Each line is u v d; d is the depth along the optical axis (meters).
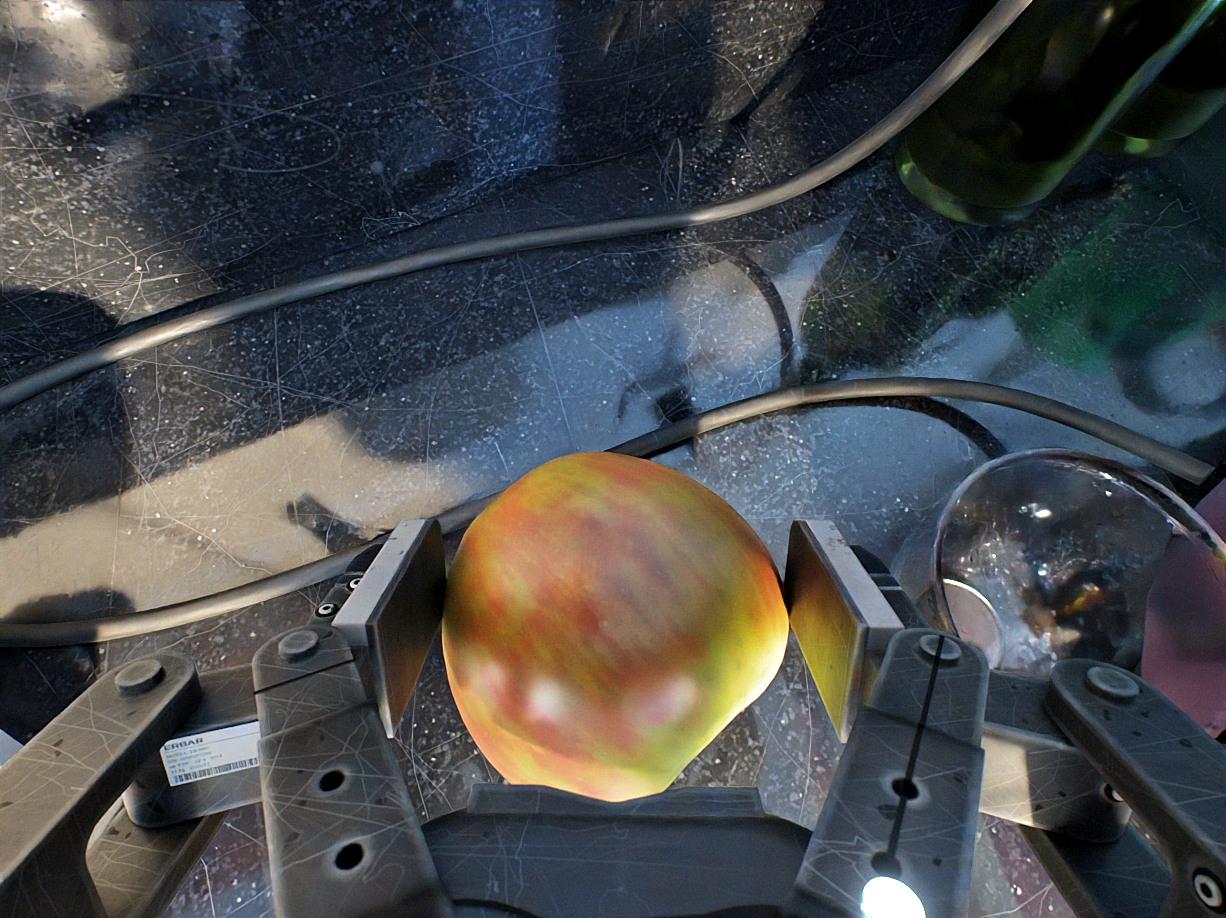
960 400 0.210
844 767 0.063
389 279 0.225
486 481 0.195
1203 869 0.060
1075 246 0.237
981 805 0.085
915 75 0.273
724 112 0.254
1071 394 0.211
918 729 0.067
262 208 0.199
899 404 0.209
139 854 0.081
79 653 0.173
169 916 0.150
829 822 0.057
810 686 0.173
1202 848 0.061
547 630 0.109
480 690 0.117
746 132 0.258
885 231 0.238
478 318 0.219
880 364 0.215
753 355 0.215
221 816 0.090
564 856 0.061
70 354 0.210
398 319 0.218
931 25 0.265
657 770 0.112
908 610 0.104
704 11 0.210
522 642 0.111
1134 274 0.232
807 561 0.118
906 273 0.230
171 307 0.216
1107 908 0.074
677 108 0.241
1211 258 0.236
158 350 0.212
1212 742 0.072
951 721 0.075
